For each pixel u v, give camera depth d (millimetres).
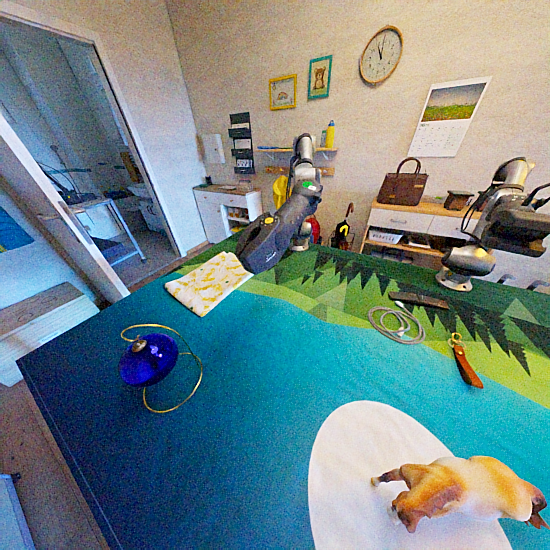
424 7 1053
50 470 878
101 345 504
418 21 1087
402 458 308
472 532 248
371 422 348
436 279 680
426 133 1304
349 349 471
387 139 1429
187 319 570
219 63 1722
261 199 2301
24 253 1338
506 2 934
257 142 1943
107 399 395
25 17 1111
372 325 527
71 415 373
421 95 1230
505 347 462
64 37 1283
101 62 1439
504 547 238
